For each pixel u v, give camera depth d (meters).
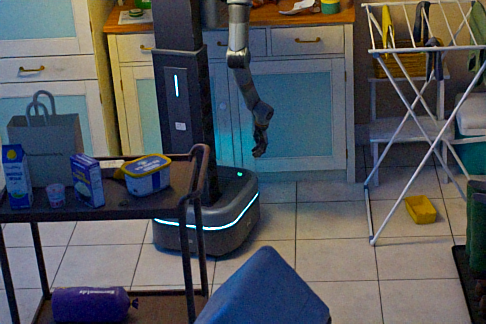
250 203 4.696
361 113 5.485
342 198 5.026
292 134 5.057
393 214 4.853
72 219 3.513
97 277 4.527
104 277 4.523
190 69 4.240
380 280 4.362
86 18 4.715
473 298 4.186
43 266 4.090
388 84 5.400
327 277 4.407
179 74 4.269
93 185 3.509
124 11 4.989
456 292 4.243
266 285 2.905
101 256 4.685
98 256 4.686
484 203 4.223
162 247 4.687
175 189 3.642
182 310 4.033
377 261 4.495
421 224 4.754
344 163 5.105
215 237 4.522
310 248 4.628
